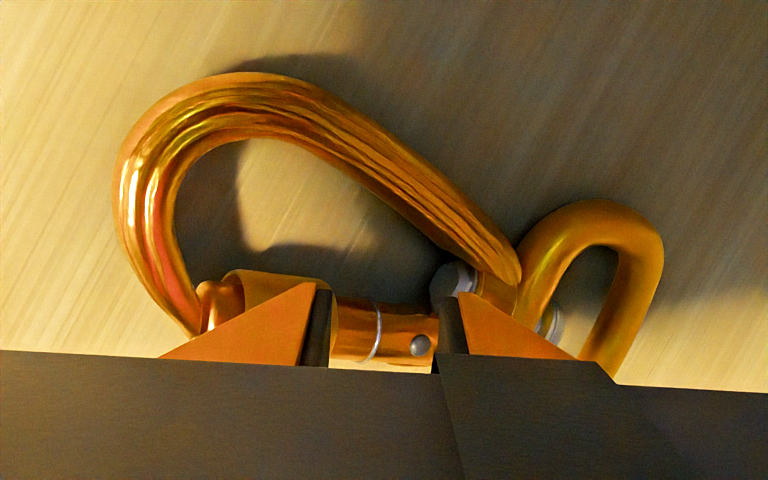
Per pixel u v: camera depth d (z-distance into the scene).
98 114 0.135
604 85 0.169
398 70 0.152
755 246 0.196
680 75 0.176
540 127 0.166
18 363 0.055
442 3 0.152
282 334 0.102
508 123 0.163
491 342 0.104
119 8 0.132
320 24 0.145
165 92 0.138
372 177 0.144
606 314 0.178
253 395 0.052
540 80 0.163
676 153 0.181
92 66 0.133
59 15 0.129
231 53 0.140
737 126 0.185
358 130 0.141
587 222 0.165
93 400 0.051
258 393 0.053
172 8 0.135
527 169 0.168
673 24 0.172
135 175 0.129
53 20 0.129
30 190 0.134
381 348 0.152
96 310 0.143
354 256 0.159
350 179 0.154
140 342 0.148
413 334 0.155
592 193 0.175
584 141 0.171
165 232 0.133
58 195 0.136
